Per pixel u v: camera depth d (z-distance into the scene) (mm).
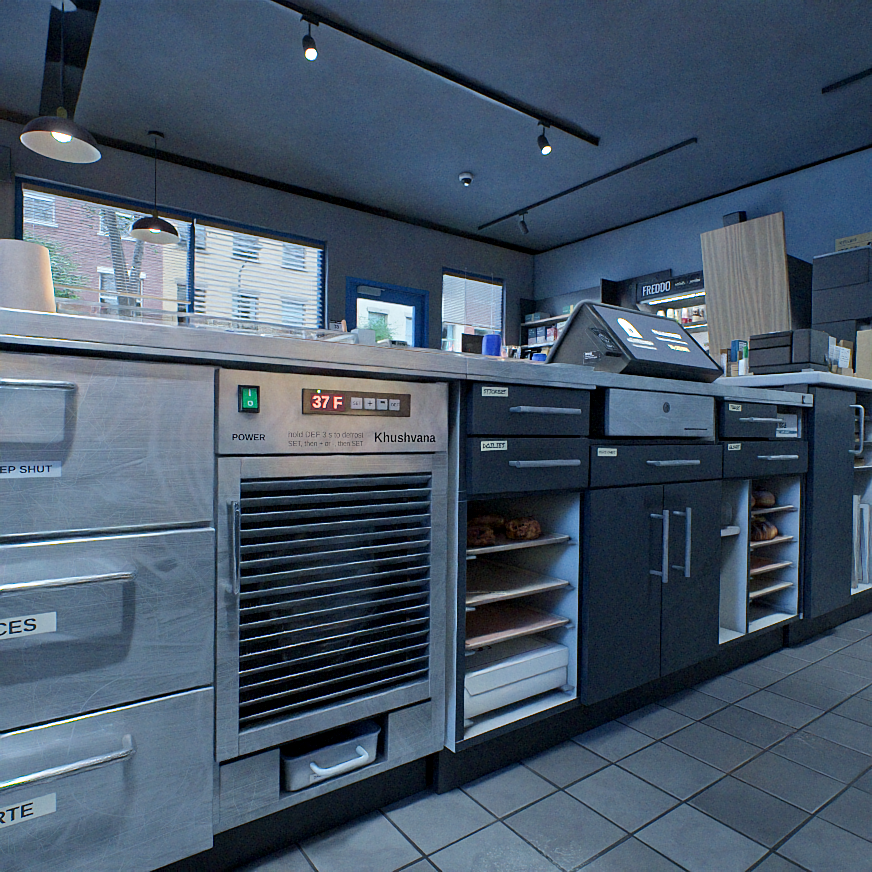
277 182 5145
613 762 1223
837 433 1940
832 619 2090
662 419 1373
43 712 681
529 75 3556
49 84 3707
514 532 1232
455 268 6506
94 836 714
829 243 4607
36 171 4257
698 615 1484
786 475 1789
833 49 3275
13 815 666
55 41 3292
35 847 679
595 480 1244
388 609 1034
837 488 1948
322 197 5465
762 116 3976
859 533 2192
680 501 1428
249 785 864
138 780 741
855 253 2692
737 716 1428
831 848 971
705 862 937
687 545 1381
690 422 1441
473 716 1162
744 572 1664
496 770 1186
